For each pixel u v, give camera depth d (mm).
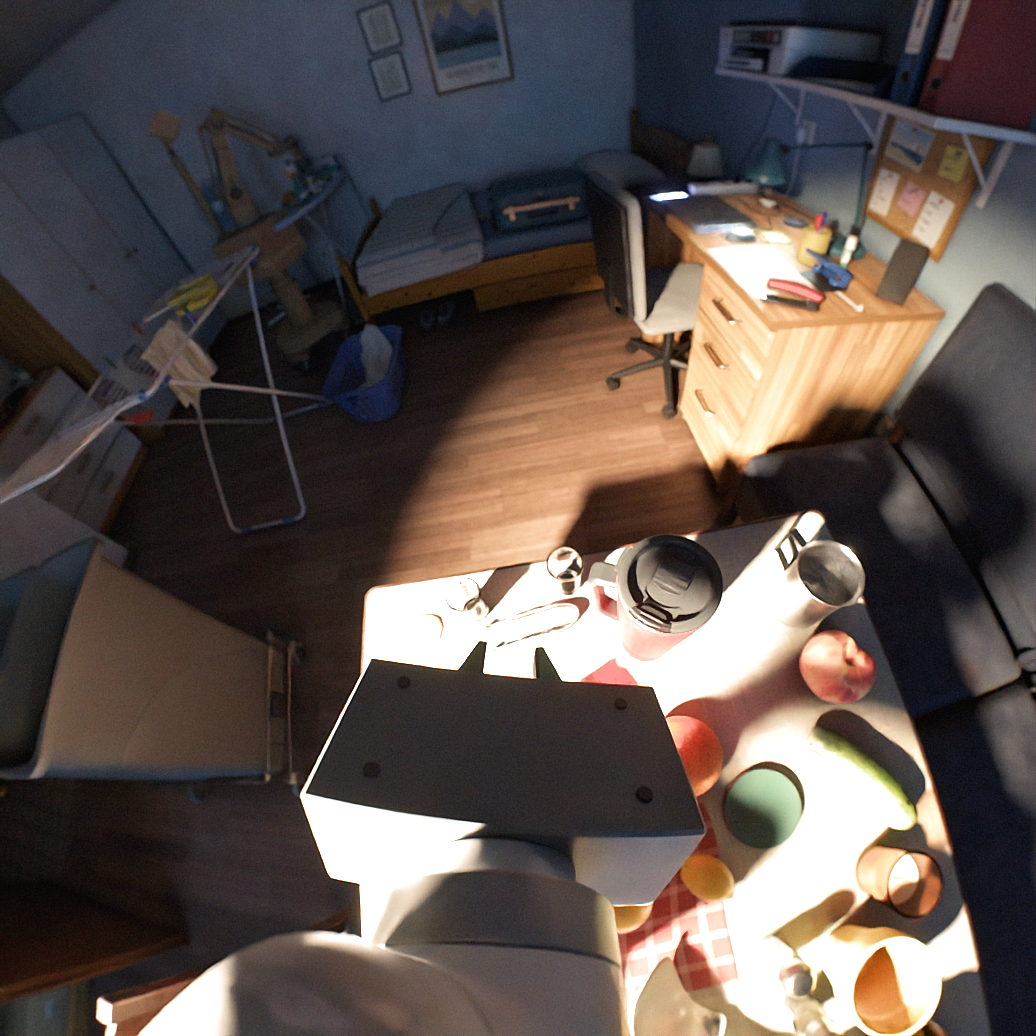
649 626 342
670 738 152
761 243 1028
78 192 1630
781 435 1181
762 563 552
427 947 75
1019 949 338
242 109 1860
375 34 1651
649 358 1890
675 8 1283
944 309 769
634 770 136
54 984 497
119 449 2182
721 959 319
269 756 1051
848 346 876
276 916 950
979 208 570
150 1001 274
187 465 2217
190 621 920
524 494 1603
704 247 1049
